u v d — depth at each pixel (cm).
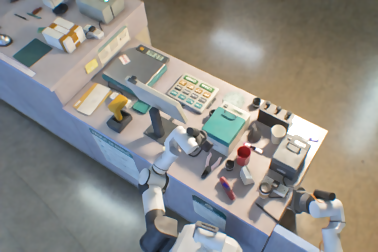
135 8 251.0
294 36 380.7
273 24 391.7
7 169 313.5
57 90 222.3
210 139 203.6
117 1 240.8
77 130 261.3
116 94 233.2
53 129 308.6
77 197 296.5
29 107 298.4
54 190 300.8
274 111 208.9
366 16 391.2
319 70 354.7
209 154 207.6
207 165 204.3
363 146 308.4
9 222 288.1
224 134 197.8
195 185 200.4
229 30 390.1
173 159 163.6
